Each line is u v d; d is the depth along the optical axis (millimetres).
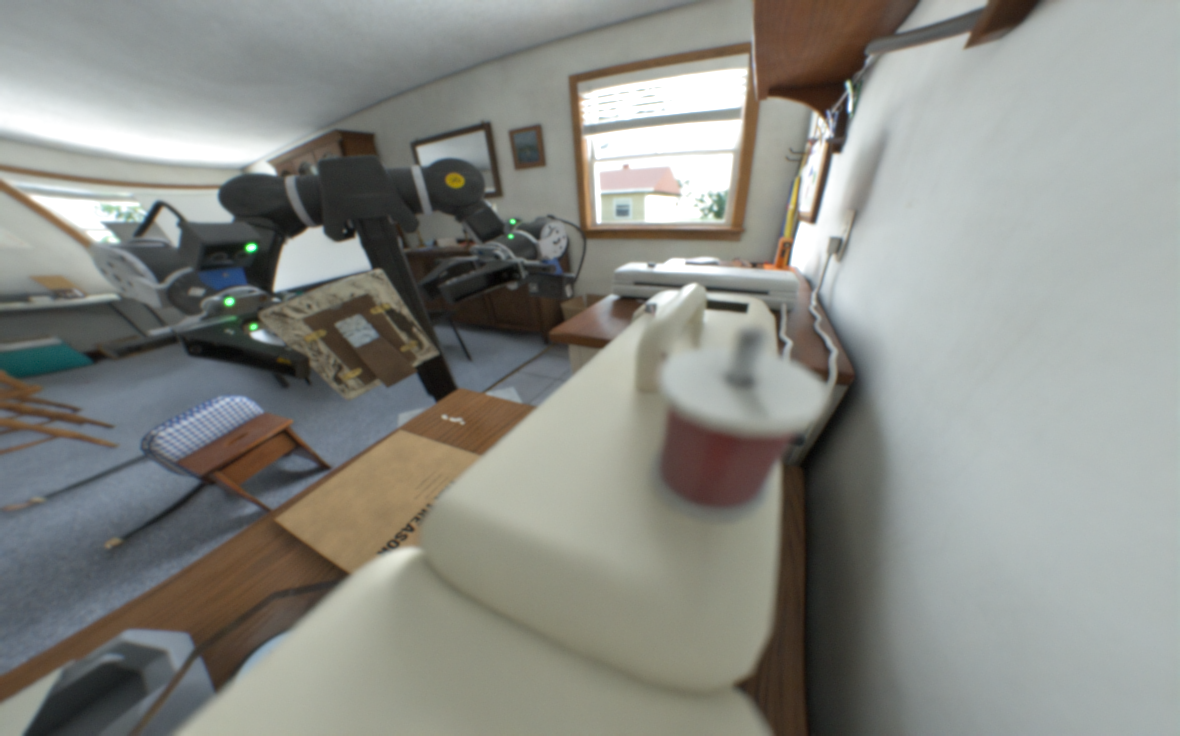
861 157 499
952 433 187
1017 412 141
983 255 188
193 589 252
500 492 82
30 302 2270
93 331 2694
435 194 497
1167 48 126
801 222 1182
